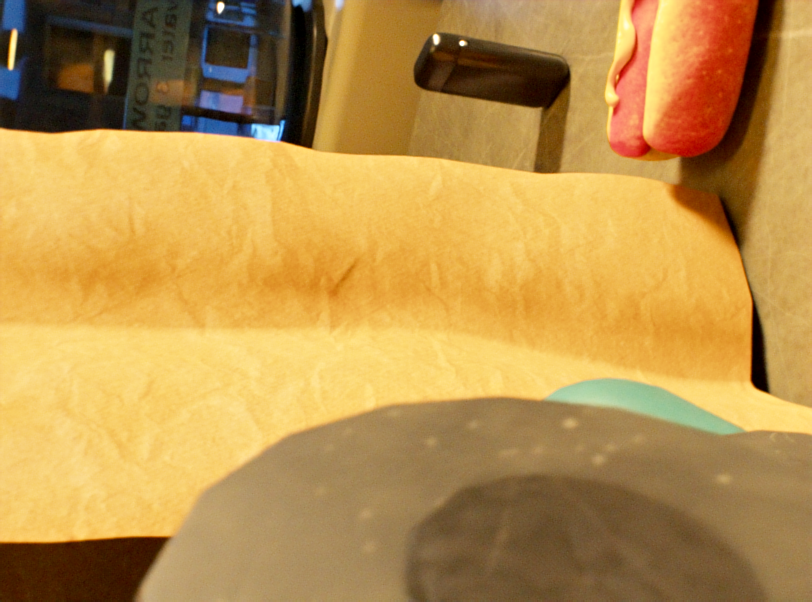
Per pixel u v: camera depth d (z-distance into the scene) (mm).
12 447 212
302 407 242
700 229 357
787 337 334
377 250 302
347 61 853
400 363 266
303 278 290
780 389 335
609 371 312
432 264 306
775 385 337
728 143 377
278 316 283
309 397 247
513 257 319
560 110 529
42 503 203
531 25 580
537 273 318
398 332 292
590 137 491
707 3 348
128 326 267
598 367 312
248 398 243
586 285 322
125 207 281
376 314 294
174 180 293
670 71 353
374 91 871
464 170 338
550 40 551
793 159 340
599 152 480
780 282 340
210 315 276
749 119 366
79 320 264
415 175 327
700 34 350
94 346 253
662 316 328
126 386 235
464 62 500
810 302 324
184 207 289
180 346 263
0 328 255
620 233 341
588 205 345
